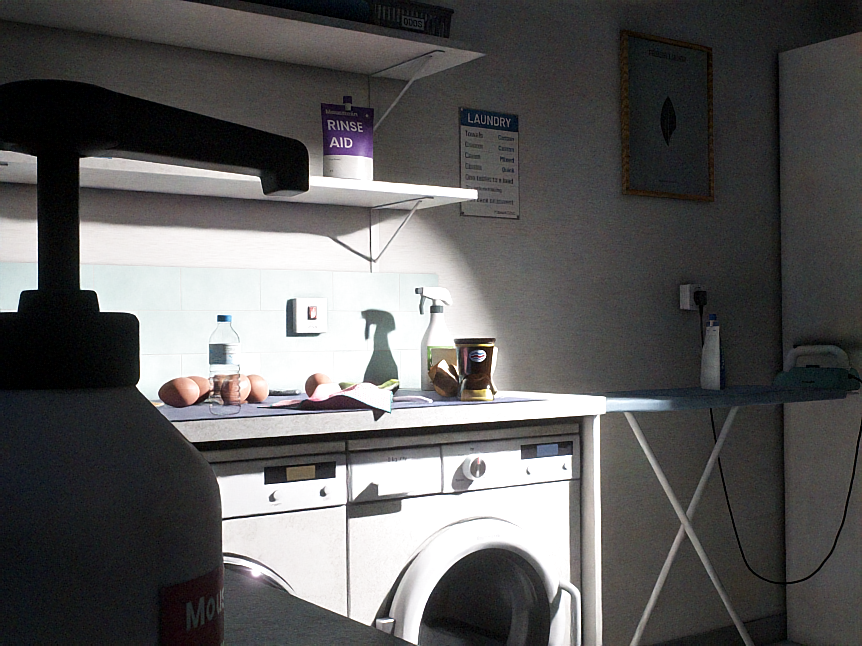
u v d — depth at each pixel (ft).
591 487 7.944
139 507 0.714
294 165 0.854
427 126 9.593
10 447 0.711
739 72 12.009
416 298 9.468
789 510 12.211
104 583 0.697
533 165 10.286
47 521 0.685
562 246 10.478
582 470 8.021
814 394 10.234
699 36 11.644
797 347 11.258
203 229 8.373
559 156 10.475
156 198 8.162
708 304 11.658
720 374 10.444
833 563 11.757
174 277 8.209
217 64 8.462
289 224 8.797
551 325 10.382
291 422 6.445
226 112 8.498
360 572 6.926
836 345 11.722
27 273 7.595
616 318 10.874
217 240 8.438
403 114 9.449
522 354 10.171
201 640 0.755
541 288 10.318
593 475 7.927
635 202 11.054
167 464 0.749
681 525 10.233
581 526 8.030
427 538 7.239
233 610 1.847
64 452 0.713
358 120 8.604
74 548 0.689
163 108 0.809
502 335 10.038
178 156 0.818
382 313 9.265
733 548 11.823
